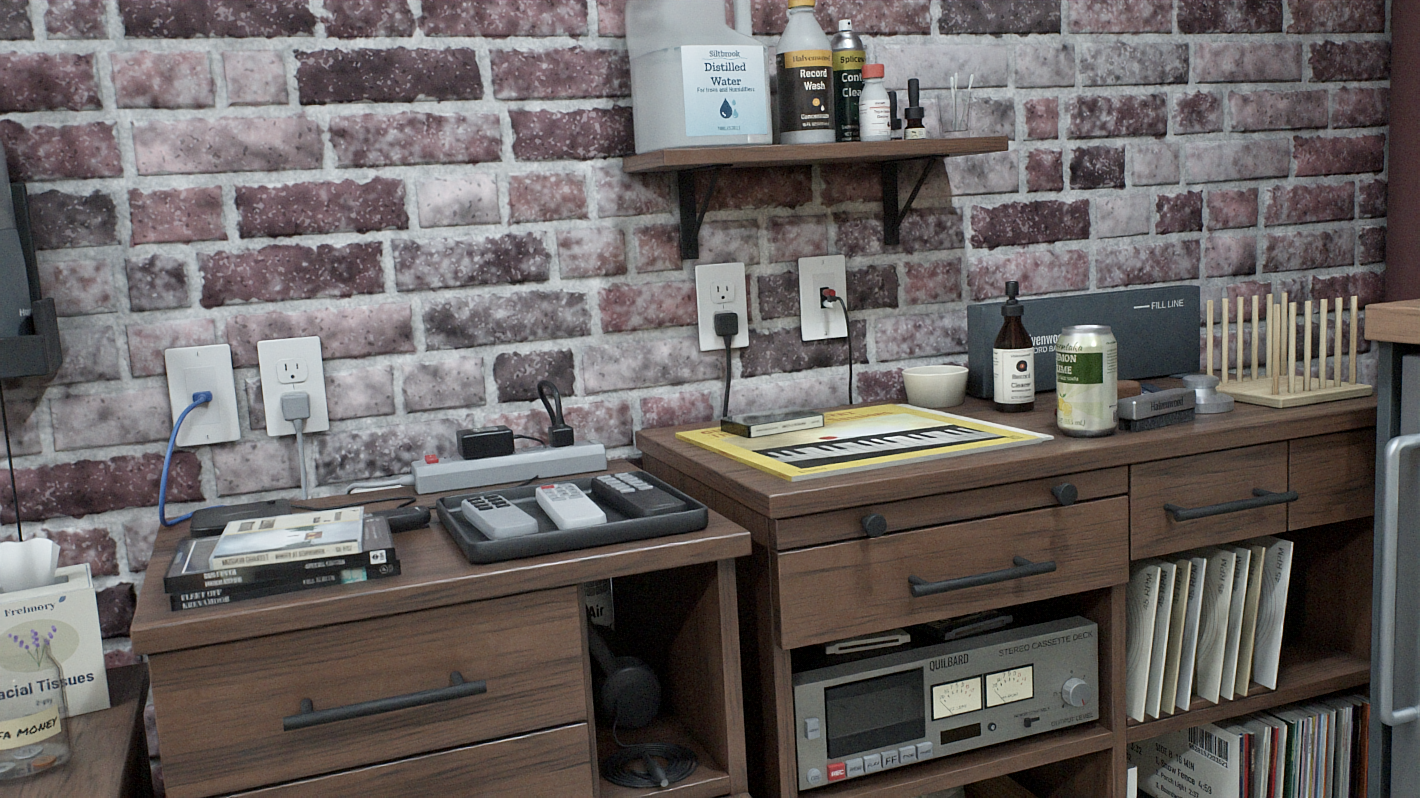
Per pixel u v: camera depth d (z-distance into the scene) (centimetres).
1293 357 149.5
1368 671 155.2
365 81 143.9
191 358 140.1
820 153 147.7
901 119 163.0
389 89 144.9
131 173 136.7
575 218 155.4
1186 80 186.2
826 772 129.9
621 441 160.7
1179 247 189.6
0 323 124.3
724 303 162.8
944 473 125.6
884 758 131.6
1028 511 131.2
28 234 132.2
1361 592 157.7
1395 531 134.8
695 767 124.6
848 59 157.3
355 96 143.6
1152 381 174.4
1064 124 179.9
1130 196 185.5
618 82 154.6
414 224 148.4
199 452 142.8
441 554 115.6
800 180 165.3
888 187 169.6
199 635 100.5
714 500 135.8
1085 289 184.7
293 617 103.0
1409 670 140.0
